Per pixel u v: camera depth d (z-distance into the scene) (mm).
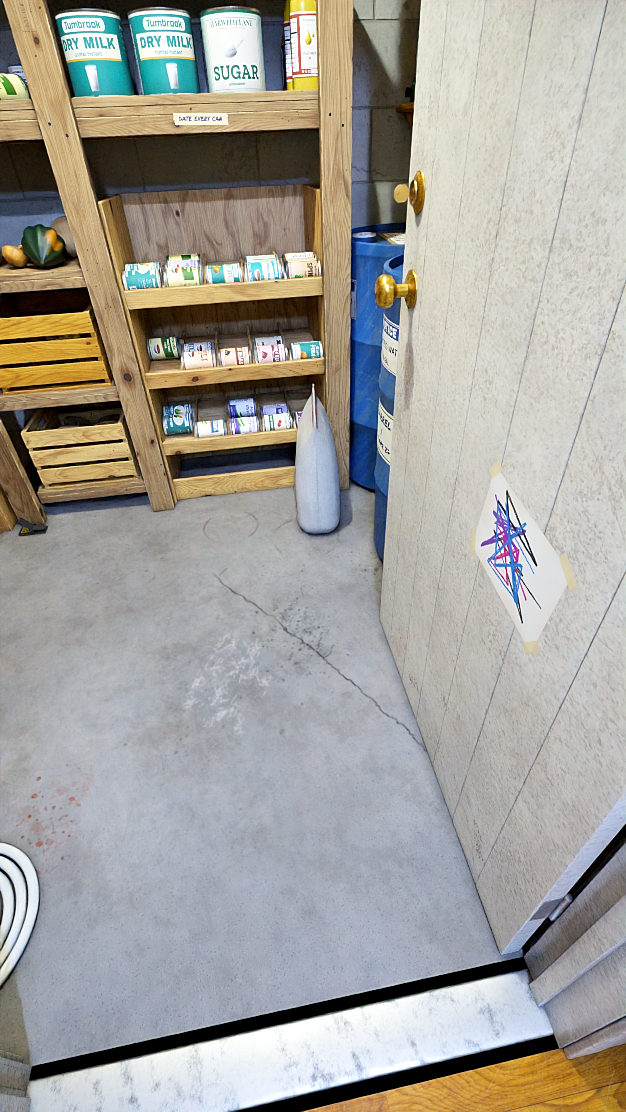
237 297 1632
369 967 886
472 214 643
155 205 1760
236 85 1330
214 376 1777
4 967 888
